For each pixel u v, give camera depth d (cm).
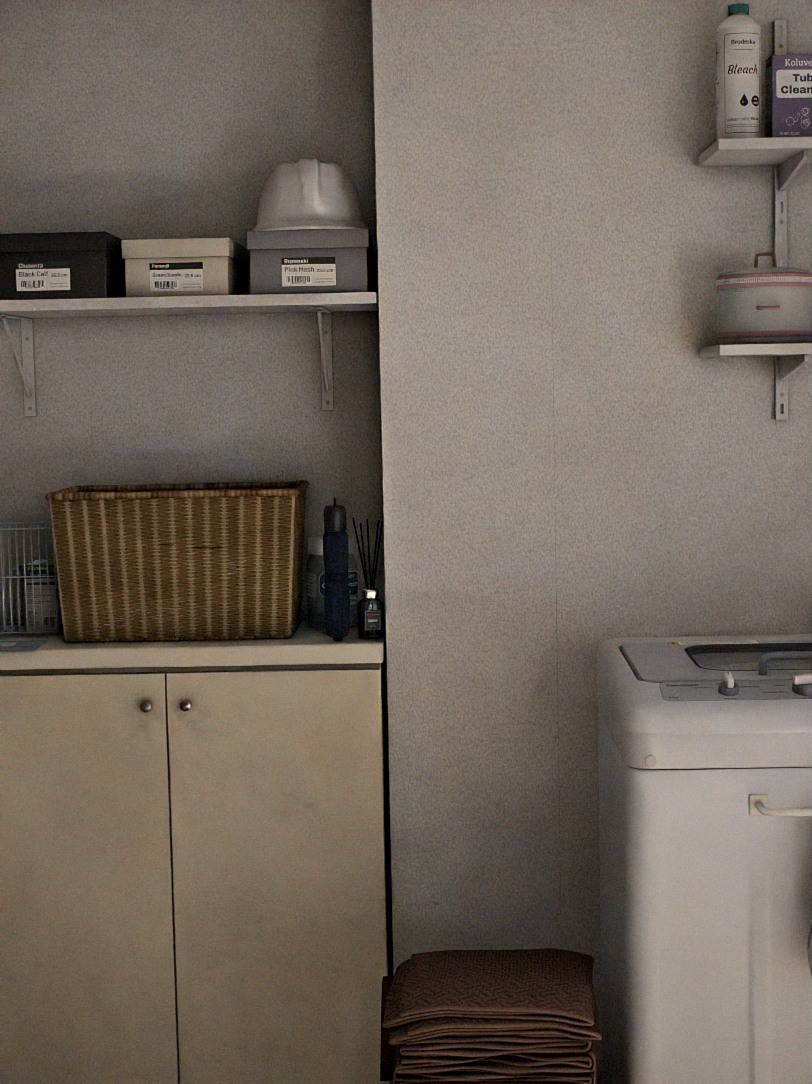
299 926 327.1
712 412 320.0
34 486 355.1
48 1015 329.3
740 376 319.4
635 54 314.9
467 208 317.6
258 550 326.9
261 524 326.3
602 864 310.6
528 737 325.5
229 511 326.0
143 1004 328.8
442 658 324.5
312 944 327.3
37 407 353.8
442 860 327.7
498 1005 270.6
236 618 328.8
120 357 352.7
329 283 321.0
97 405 353.6
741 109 300.5
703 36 314.4
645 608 323.2
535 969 281.9
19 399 353.7
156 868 326.6
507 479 321.6
